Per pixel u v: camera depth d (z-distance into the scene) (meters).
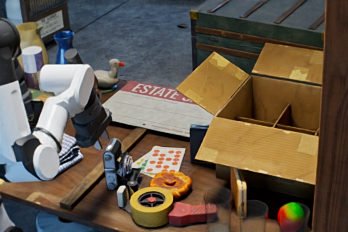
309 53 2.056
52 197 1.883
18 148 1.387
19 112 1.402
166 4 5.396
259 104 2.079
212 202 1.831
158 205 1.767
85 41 4.802
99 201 1.858
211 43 3.802
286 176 1.662
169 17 5.135
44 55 2.509
